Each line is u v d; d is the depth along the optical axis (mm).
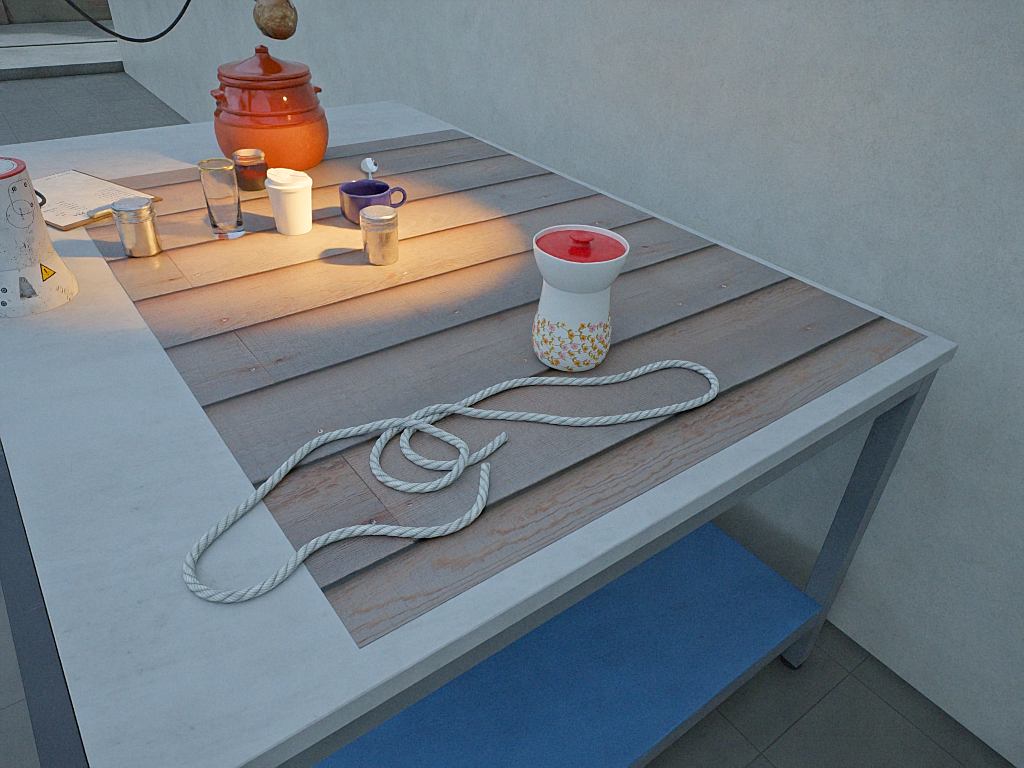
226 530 779
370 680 639
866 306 1294
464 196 1672
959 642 1518
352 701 624
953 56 1197
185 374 1019
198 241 1397
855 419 1090
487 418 960
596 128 1918
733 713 1571
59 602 692
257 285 1255
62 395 967
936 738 1544
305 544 766
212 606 696
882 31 1274
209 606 696
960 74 1197
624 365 1091
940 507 1460
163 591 708
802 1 1372
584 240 984
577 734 1270
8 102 5453
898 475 1513
